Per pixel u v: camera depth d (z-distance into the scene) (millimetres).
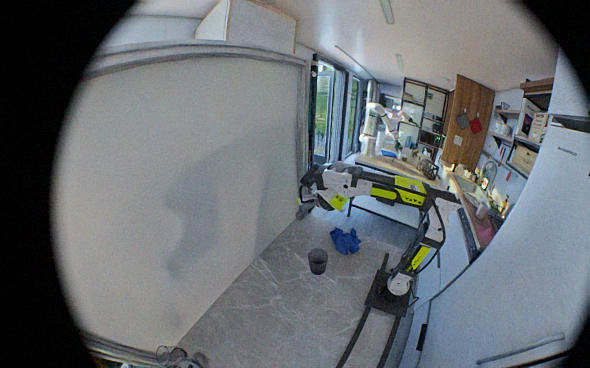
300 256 733
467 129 1270
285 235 831
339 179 343
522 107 316
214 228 436
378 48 1075
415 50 858
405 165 1654
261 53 285
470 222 684
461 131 1334
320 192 391
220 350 309
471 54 455
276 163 640
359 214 2152
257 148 514
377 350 388
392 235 1861
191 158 293
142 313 148
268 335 415
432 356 423
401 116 1710
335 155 3171
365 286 621
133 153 130
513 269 244
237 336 379
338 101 2504
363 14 486
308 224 912
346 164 388
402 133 2813
